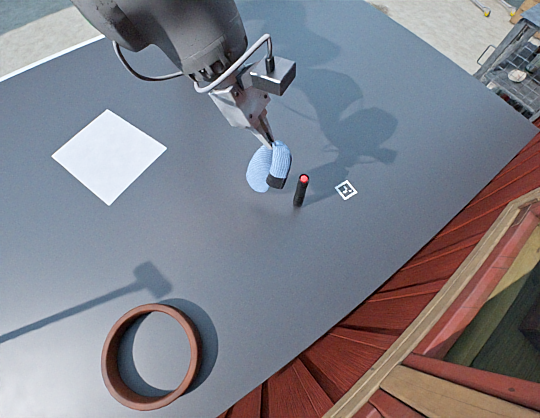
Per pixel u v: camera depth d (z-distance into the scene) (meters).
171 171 0.635
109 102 0.728
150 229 0.571
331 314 0.515
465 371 0.292
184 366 0.463
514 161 1.021
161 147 0.664
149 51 0.834
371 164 0.670
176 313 0.469
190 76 0.296
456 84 0.836
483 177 0.674
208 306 0.511
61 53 0.830
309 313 0.514
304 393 0.632
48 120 0.694
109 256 0.541
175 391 0.415
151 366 0.459
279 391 0.796
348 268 0.555
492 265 0.469
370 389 0.415
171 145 0.668
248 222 0.589
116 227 0.569
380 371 0.445
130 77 0.776
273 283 0.536
